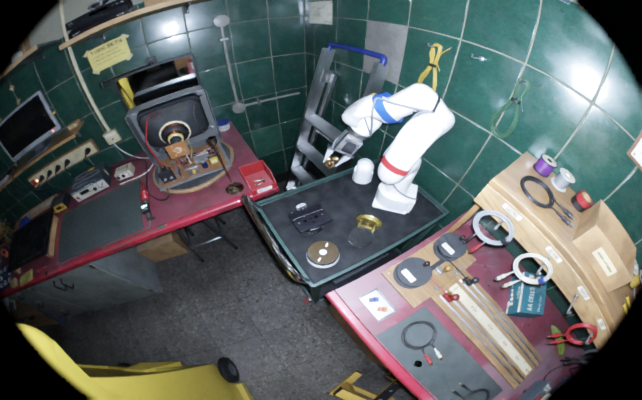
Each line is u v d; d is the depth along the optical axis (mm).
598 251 197
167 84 851
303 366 957
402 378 374
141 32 612
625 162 189
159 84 827
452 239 620
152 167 1010
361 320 514
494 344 386
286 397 782
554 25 187
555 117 341
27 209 732
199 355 948
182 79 874
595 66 164
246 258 1482
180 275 1352
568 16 132
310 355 1013
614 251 159
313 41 1017
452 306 506
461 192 752
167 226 770
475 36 399
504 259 608
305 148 1329
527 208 327
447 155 738
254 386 829
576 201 313
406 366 400
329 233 785
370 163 877
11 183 554
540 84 332
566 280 250
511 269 577
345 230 793
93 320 936
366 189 927
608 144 226
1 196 504
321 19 850
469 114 578
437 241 657
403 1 483
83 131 789
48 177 751
